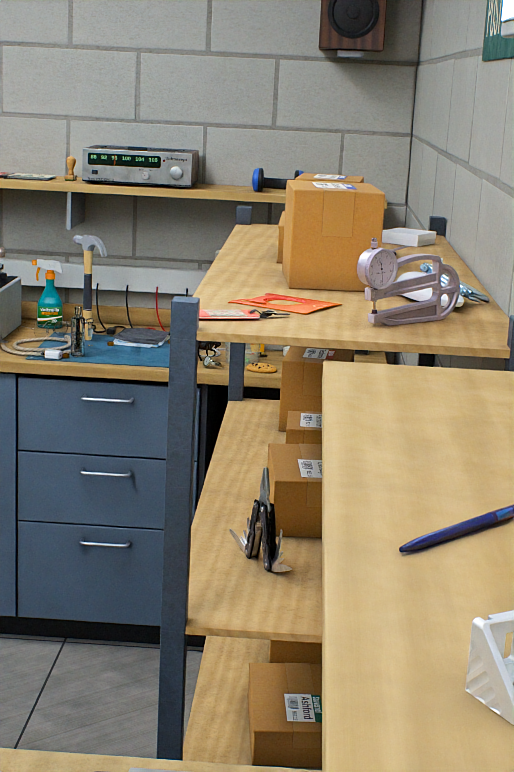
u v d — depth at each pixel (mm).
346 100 4004
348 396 1224
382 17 3762
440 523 878
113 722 3390
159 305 4196
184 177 3833
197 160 4009
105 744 3277
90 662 3728
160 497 3680
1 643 3822
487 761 569
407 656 670
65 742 3277
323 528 882
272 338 1623
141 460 3655
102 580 3753
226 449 2563
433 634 699
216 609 1788
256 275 2119
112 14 3978
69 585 3762
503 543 846
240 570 1934
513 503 929
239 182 4084
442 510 906
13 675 3624
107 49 4006
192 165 3858
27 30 4003
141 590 3754
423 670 655
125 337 3910
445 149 2944
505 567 803
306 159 4055
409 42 3951
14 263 4133
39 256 4178
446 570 793
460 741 585
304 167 4062
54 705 3465
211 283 2013
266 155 4059
